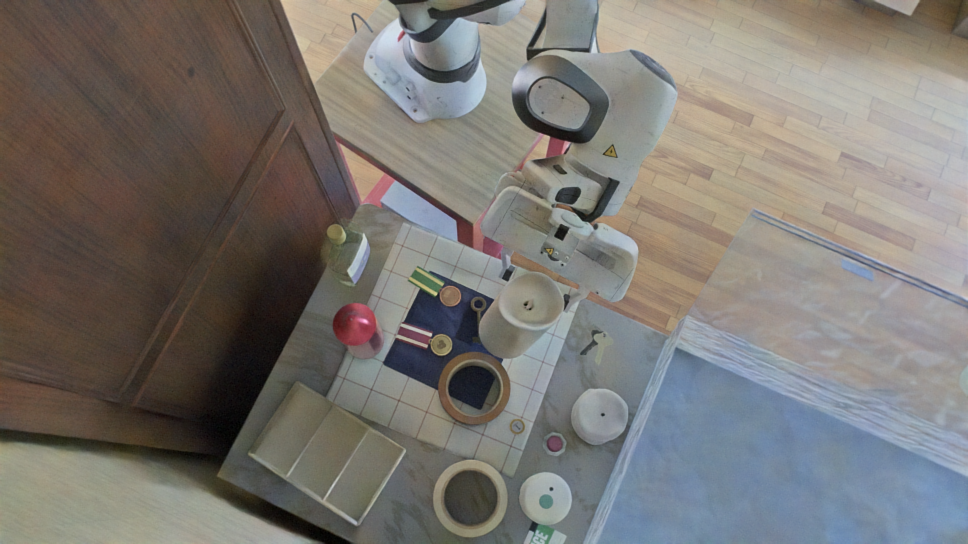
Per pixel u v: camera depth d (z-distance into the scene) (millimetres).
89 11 650
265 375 1522
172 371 1108
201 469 1331
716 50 2329
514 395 1199
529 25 1479
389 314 1228
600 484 1168
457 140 1421
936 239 2190
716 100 2289
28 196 676
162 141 836
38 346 781
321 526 1151
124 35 705
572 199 929
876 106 2288
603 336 1219
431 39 1213
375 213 1269
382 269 1246
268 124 1063
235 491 1266
